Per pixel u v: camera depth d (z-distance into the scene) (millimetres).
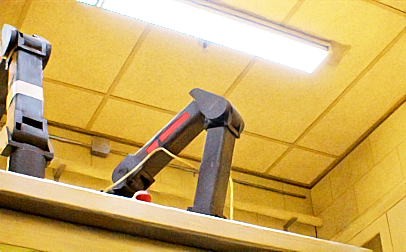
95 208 1141
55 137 4315
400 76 4168
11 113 1264
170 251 1211
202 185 1525
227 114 1587
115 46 3881
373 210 3776
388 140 4389
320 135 4595
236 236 1236
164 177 4551
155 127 4461
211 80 4137
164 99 4254
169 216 1196
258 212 4618
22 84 1300
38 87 1320
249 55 3984
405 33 3884
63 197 1125
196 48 3924
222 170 1540
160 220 1184
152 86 4157
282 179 4971
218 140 1565
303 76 4140
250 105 4329
